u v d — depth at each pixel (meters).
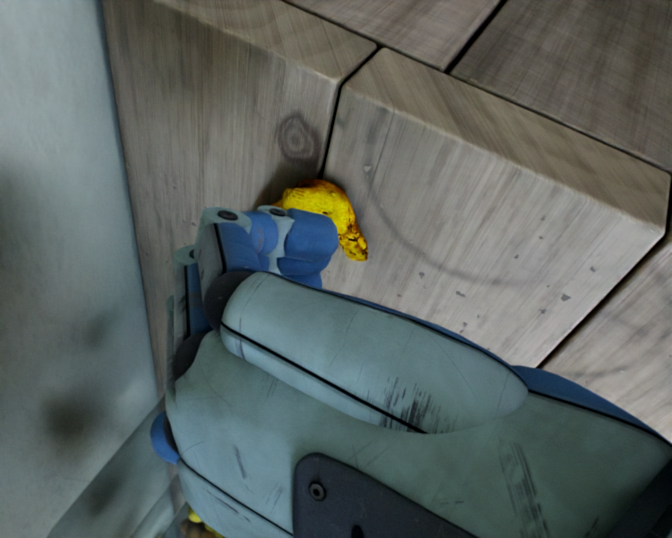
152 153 0.280
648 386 0.230
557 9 0.284
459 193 0.209
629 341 0.219
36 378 0.328
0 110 0.216
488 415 0.079
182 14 0.215
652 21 0.300
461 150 0.197
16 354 0.299
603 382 0.240
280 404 0.091
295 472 0.088
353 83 0.203
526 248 0.212
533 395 0.083
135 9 0.223
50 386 0.347
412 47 0.227
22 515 0.395
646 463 0.074
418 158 0.207
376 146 0.212
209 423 0.097
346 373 0.085
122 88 0.258
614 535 0.066
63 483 0.432
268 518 0.099
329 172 0.232
